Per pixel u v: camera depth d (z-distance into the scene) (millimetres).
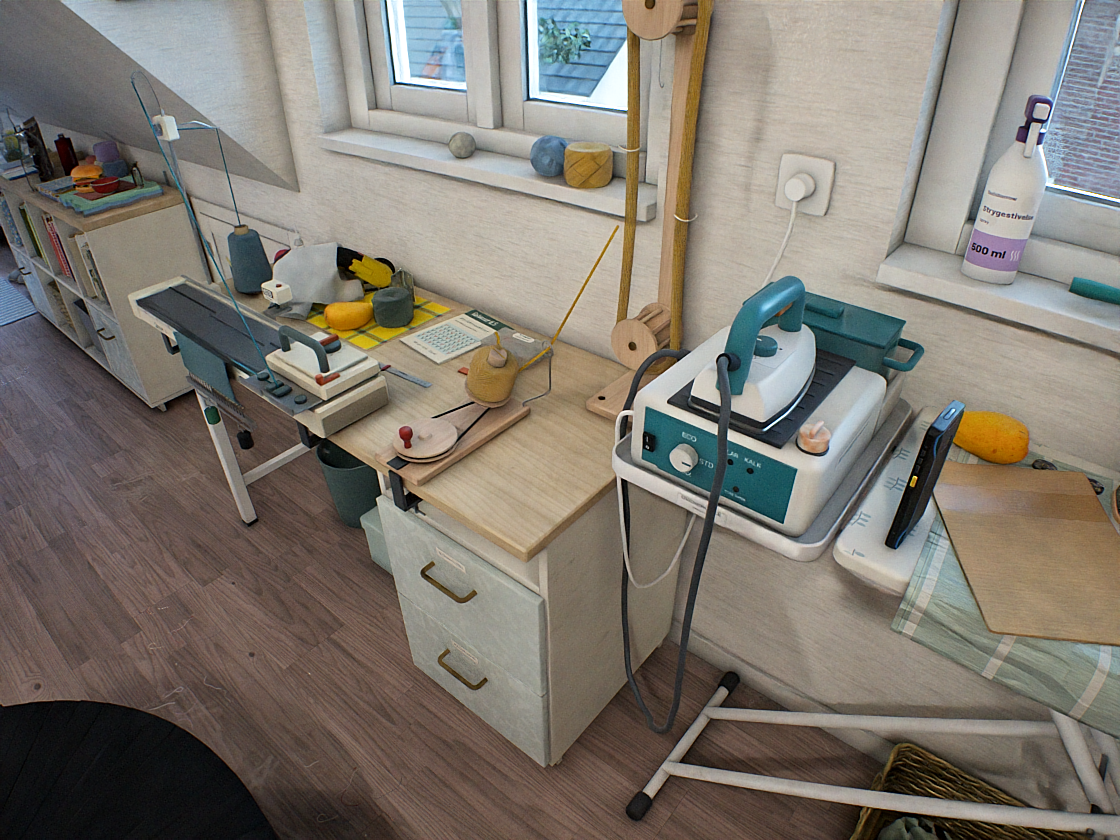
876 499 811
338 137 1662
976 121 884
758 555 1411
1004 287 889
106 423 2554
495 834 1334
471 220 1508
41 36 1630
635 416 868
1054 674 624
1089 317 816
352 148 1615
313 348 1155
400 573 1391
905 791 1307
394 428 1222
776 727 1518
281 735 1512
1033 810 851
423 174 1540
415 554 1299
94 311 2527
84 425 2545
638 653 1560
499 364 1156
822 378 864
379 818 1360
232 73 1634
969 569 707
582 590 1183
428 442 1122
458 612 1295
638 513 1249
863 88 886
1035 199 826
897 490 824
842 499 867
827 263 1036
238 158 1876
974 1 817
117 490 2225
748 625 1529
